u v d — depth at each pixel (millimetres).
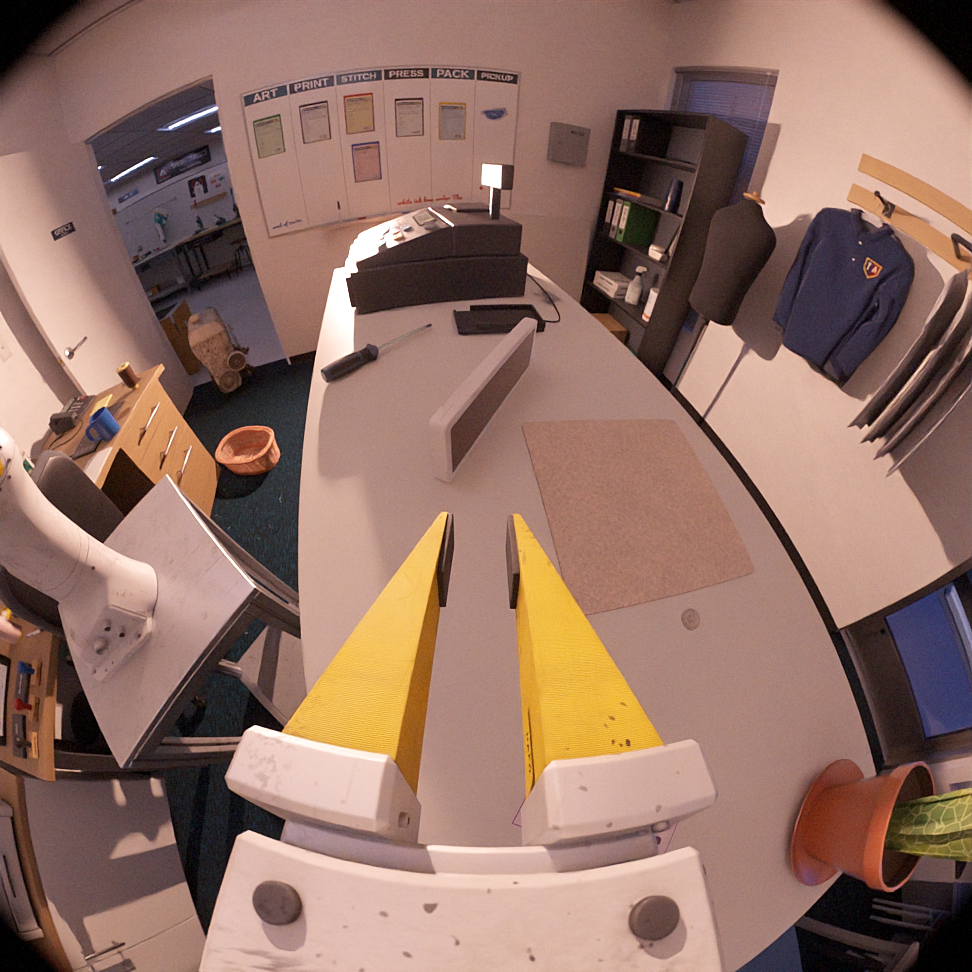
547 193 1632
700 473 409
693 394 1912
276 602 455
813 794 161
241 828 650
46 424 717
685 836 171
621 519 362
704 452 440
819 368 990
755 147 790
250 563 784
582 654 62
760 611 298
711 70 638
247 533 1359
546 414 463
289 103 810
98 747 524
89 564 255
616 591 313
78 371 831
